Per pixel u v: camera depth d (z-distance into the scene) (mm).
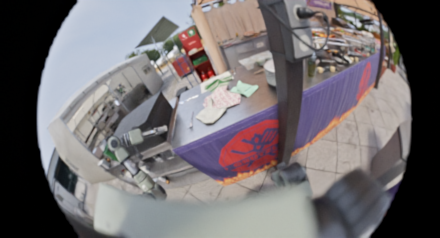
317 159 947
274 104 555
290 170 260
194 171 1252
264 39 2114
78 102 1035
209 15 2139
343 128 974
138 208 58
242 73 928
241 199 51
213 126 607
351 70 503
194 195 1189
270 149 832
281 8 177
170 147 719
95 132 3383
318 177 819
